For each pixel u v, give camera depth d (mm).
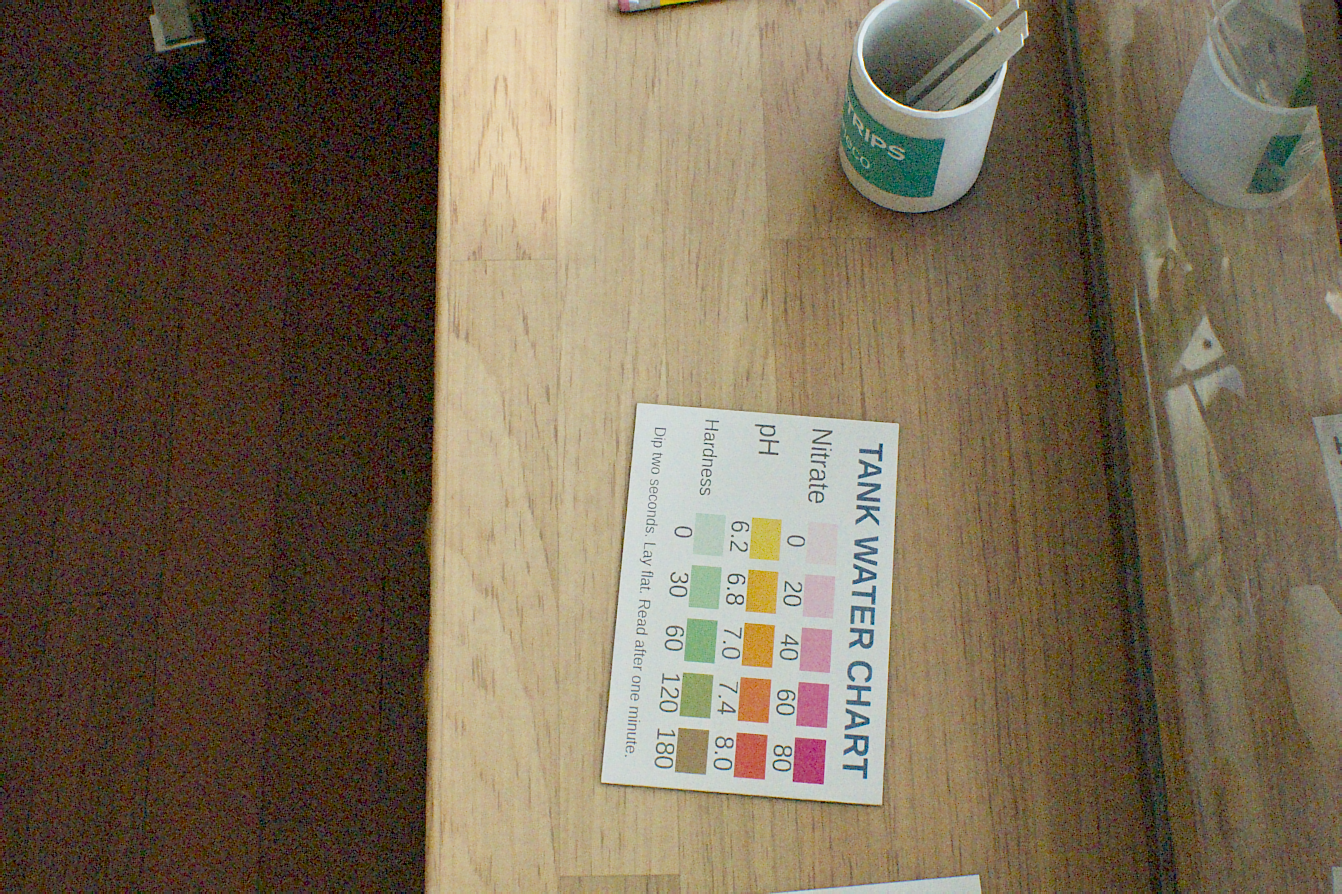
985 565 856
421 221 1833
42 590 1701
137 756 1650
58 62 1890
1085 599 851
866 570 853
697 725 828
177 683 1673
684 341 892
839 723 829
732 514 861
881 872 808
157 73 1824
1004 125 934
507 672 836
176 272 1811
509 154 925
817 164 925
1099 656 842
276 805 1637
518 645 840
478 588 849
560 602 847
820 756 824
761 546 856
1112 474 857
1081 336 895
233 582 1706
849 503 864
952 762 825
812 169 924
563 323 895
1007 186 922
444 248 908
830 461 871
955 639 844
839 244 910
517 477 868
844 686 834
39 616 1693
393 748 1655
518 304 898
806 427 876
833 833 813
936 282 904
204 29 1806
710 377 886
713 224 913
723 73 942
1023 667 839
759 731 827
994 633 845
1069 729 830
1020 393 885
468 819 814
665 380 885
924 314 898
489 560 854
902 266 907
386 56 1896
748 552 855
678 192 919
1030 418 880
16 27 1904
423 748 1656
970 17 877
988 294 902
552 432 875
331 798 1640
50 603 1697
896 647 842
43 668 1676
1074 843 813
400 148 1860
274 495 1735
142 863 1618
